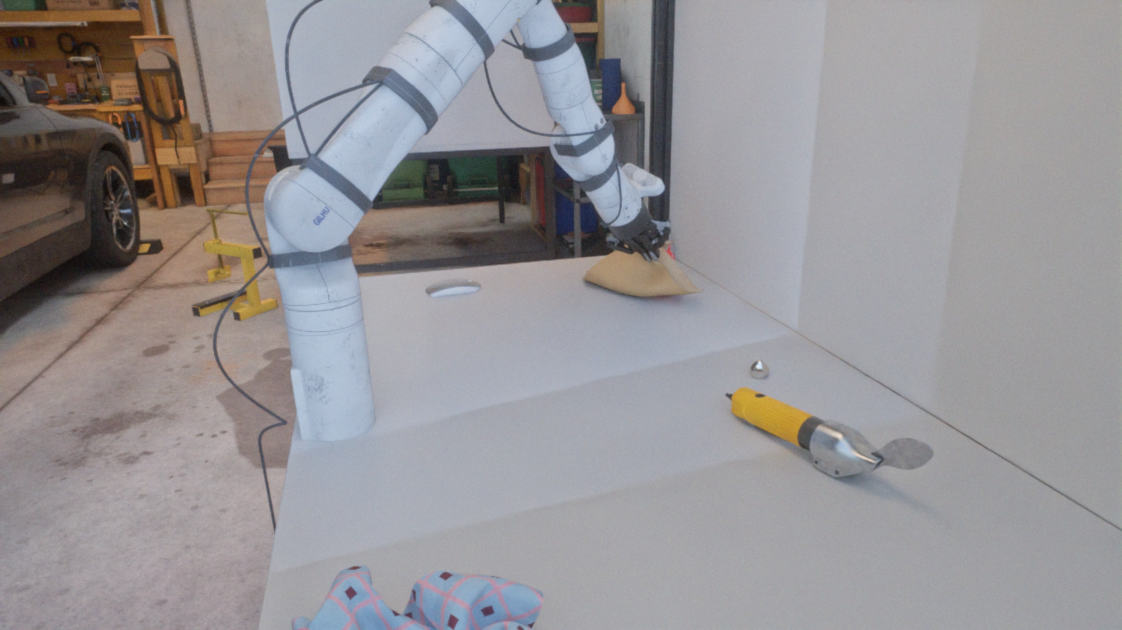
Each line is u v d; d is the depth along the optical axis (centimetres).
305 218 79.6
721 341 119.5
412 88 81.5
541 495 78.2
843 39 102.8
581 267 164.3
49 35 704.5
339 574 58.6
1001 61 77.9
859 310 105.7
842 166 106.0
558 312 135.2
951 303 88.4
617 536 71.2
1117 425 69.6
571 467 83.5
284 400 275.2
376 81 79.9
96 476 226.5
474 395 102.2
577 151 106.9
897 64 93.0
